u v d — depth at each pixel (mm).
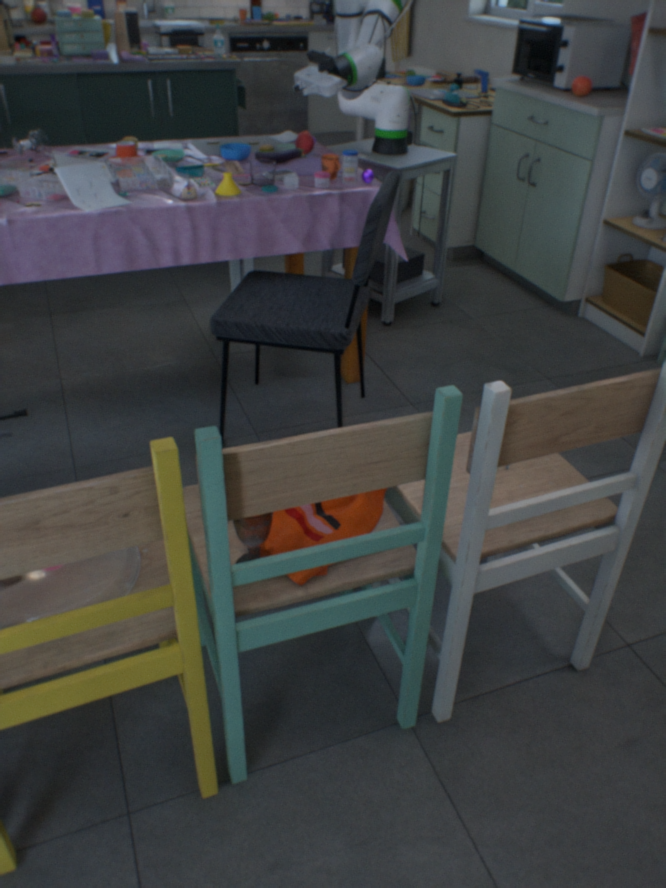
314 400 2722
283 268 3821
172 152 2674
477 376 2907
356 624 1830
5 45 3600
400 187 2934
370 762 1520
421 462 1213
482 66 4319
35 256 2117
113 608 1099
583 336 3234
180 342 3088
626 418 1339
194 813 1422
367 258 2005
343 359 2813
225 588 1168
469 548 1311
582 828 1417
